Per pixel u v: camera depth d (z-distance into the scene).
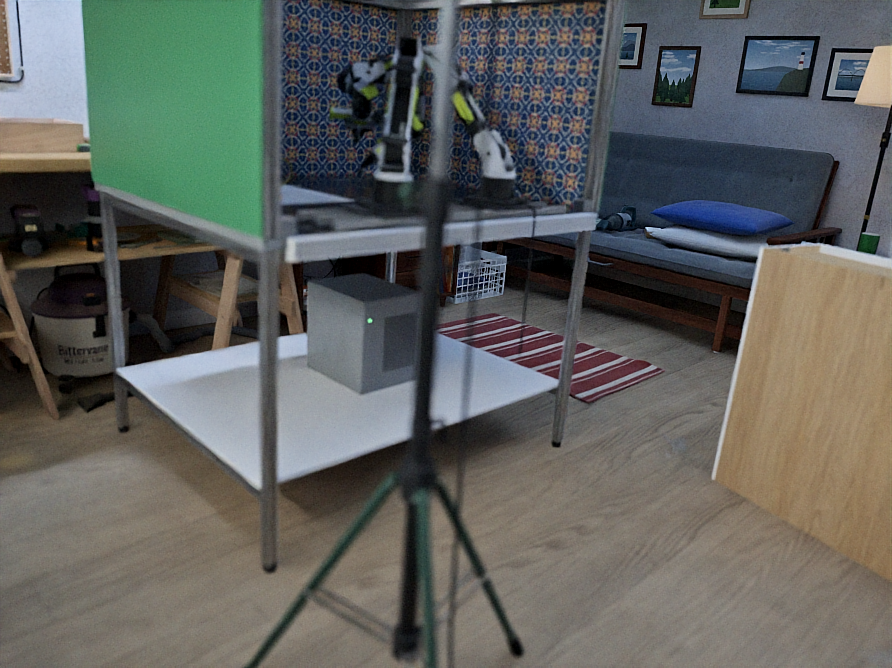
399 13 2.637
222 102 1.440
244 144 1.403
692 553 1.889
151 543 1.762
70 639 1.434
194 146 1.561
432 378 1.047
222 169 1.485
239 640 1.472
